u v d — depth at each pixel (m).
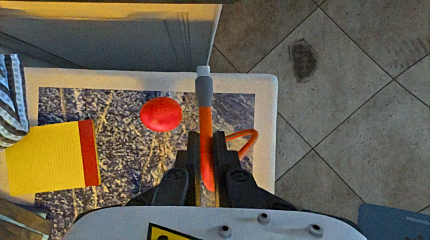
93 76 0.406
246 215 0.088
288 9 1.213
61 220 0.409
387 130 1.184
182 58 0.823
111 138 0.404
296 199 1.212
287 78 1.213
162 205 0.105
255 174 0.389
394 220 1.181
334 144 1.200
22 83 0.401
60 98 0.409
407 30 1.180
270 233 0.079
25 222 0.405
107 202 0.404
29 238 0.402
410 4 1.180
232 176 0.124
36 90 0.413
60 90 0.409
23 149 0.405
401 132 1.181
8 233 0.401
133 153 0.401
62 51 0.763
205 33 0.552
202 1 0.364
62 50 0.751
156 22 0.489
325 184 1.203
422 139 1.176
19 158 0.405
